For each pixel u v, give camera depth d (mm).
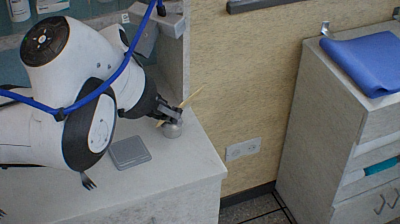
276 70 1777
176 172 1198
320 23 1711
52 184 1158
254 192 2223
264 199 2252
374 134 1542
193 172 1199
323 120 1704
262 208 2215
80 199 1129
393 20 1814
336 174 1705
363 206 1866
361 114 1483
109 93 592
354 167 1686
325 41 1618
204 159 1231
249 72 1730
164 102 758
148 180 1178
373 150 1746
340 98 1572
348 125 1564
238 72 1708
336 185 1721
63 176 1177
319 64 1641
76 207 1112
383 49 1663
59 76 546
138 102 703
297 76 1802
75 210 1106
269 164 2146
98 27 1088
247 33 1609
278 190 2208
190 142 1272
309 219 1982
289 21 1647
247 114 1871
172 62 1342
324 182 1798
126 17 1100
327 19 1711
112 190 1152
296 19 1654
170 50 1332
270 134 2009
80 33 560
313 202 1916
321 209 1867
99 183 1166
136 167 1206
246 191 2192
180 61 1270
